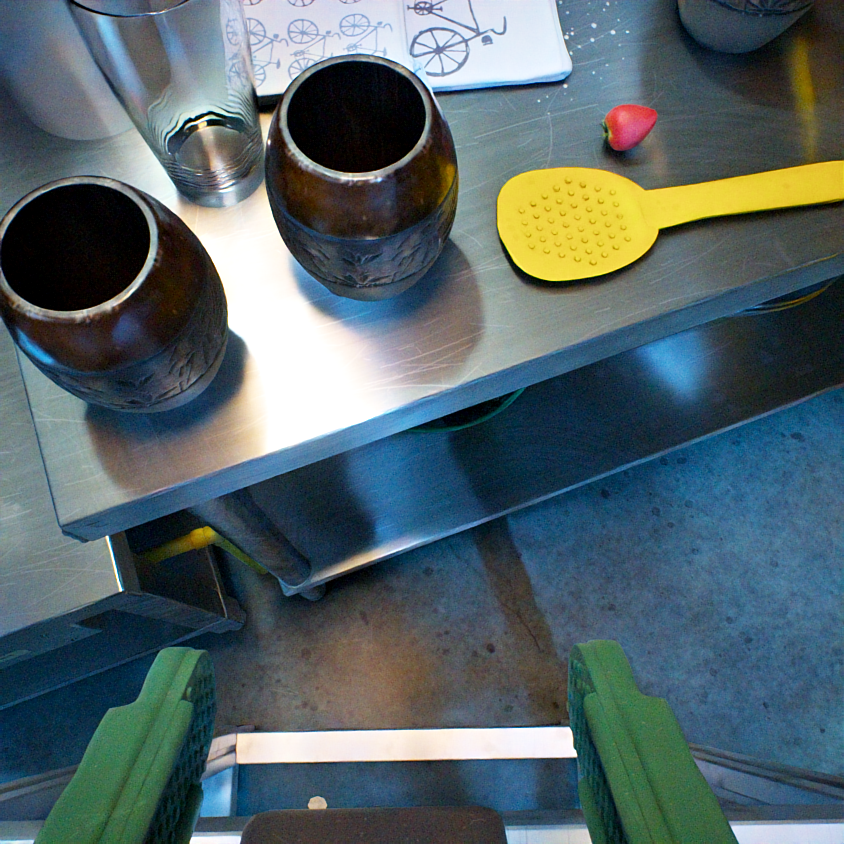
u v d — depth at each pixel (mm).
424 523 982
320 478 999
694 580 1161
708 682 1115
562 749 956
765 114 456
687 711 1102
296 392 397
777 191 427
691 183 440
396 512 986
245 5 455
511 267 422
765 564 1170
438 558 1167
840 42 474
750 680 1116
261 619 1136
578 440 1019
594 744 157
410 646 1126
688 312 423
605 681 171
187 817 164
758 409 1036
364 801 1061
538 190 429
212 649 1122
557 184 431
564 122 453
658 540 1179
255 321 410
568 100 458
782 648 1131
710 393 1042
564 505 1195
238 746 953
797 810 353
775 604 1151
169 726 158
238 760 948
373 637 1129
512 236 417
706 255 426
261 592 1148
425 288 417
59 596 539
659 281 420
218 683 1107
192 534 864
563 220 426
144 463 385
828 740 1092
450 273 420
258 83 438
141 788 142
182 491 388
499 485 999
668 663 1123
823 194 429
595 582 1158
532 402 1035
